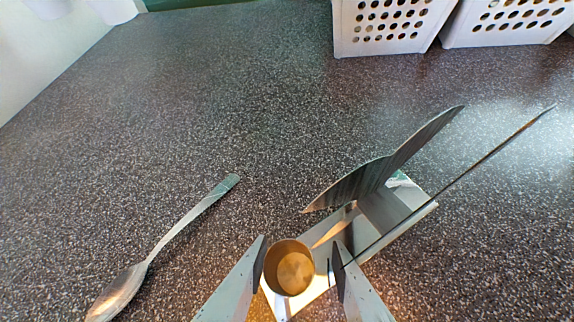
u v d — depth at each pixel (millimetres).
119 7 327
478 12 280
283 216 212
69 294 196
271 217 213
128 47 472
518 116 243
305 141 262
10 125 360
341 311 164
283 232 203
